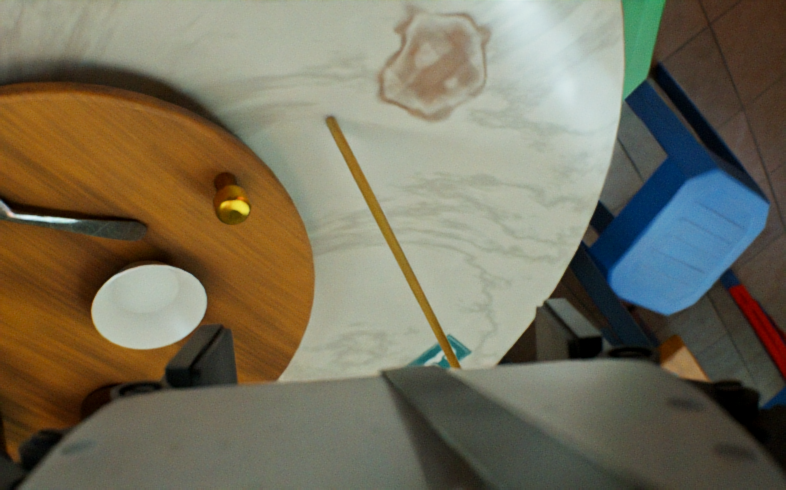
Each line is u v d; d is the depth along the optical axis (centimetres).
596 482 5.6
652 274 134.6
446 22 53.4
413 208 63.6
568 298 209.3
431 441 9.5
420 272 68.7
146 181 48.2
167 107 45.9
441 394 10.4
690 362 96.2
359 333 71.3
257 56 50.5
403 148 59.4
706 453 8.8
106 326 52.2
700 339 249.2
